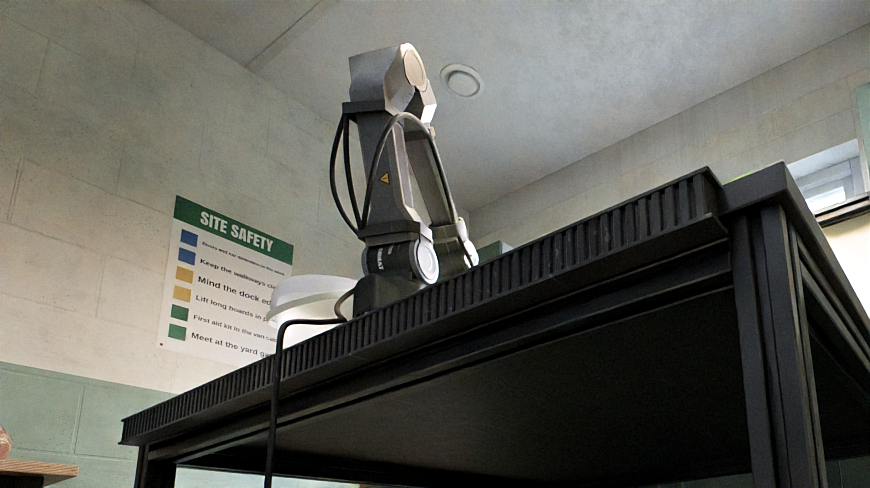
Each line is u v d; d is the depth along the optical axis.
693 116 2.723
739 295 0.446
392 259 0.772
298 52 2.328
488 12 2.209
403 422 1.011
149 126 2.044
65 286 1.777
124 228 1.933
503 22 2.253
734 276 0.451
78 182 1.843
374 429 1.046
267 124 2.427
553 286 0.513
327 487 2.412
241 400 0.774
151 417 0.908
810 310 0.539
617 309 0.513
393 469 1.409
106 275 1.871
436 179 0.896
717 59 2.481
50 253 1.757
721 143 2.620
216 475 2.058
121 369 1.867
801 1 2.241
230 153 2.275
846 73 2.367
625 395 0.931
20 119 1.735
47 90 1.803
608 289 0.528
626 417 1.071
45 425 1.689
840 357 0.706
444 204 0.917
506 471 1.574
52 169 1.790
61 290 1.767
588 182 2.994
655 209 0.451
